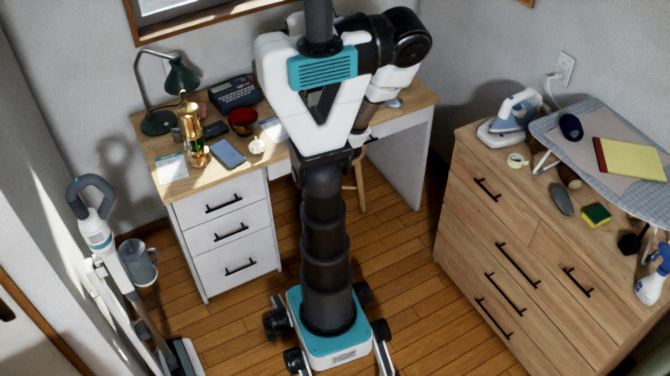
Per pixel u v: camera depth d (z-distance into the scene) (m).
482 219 1.832
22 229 1.020
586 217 1.476
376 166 2.772
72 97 1.820
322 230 1.309
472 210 1.871
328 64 0.959
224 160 1.783
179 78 1.638
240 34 2.026
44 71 1.693
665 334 1.708
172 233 2.478
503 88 2.081
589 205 1.528
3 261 1.044
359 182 2.391
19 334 1.228
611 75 1.558
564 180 1.567
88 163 2.047
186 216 1.781
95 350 1.410
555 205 1.530
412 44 1.014
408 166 2.446
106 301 1.491
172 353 1.895
